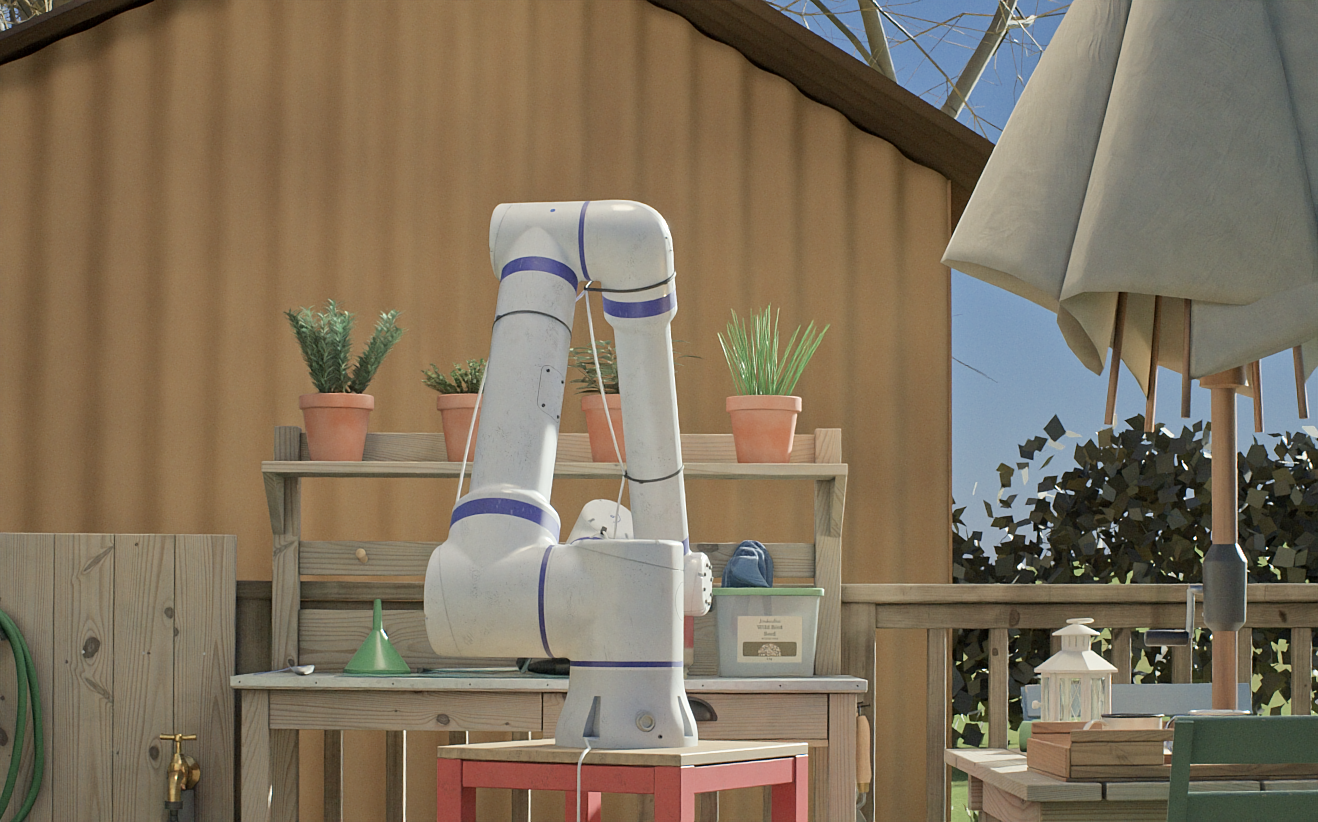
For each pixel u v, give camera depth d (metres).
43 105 6.013
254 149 6.180
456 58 6.326
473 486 4.076
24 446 5.971
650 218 4.263
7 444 5.954
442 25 6.339
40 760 4.956
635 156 6.458
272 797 4.949
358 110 6.244
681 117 6.495
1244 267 3.954
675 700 3.922
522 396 4.121
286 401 6.145
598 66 6.466
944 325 6.692
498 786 3.837
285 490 4.984
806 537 6.571
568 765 3.788
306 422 4.889
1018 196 4.003
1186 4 3.994
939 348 6.681
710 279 6.524
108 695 4.989
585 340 6.404
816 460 4.994
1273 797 3.280
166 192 6.085
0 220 5.957
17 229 5.993
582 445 5.008
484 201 6.355
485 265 6.347
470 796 3.884
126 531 6.031
